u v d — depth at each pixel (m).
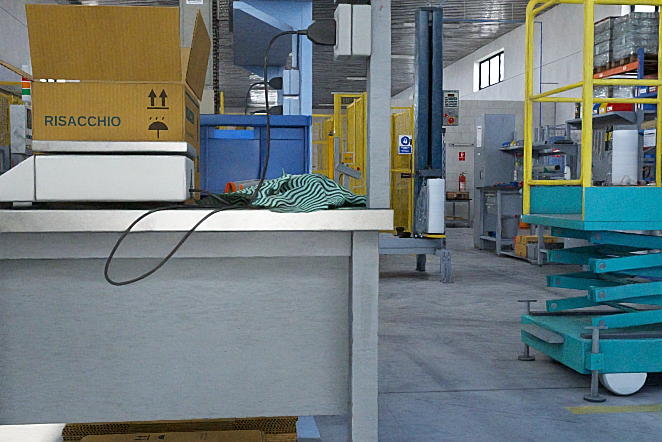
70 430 1.894
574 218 3.611
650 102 4.176
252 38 3.309
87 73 1.593
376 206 1.344
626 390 3.479
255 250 1.352
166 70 1.603
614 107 7.926
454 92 7.872
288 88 2.736
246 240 1.350
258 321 1.397
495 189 10.534
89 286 1.362
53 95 1.599
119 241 1.268
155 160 1.313
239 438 1.826
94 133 1.609
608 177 8.531
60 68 1.586
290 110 2.741
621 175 7.450
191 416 1.391
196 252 1.341
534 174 10.132
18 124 5.807
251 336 1.397
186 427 1.919
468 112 20.021
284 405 1.409
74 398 1.367
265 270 1.395
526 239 9.623
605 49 14.790
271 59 3.860
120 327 1.371
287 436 1.944
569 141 9.353
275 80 2.753
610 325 3.548
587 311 4.133
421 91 7.794
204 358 1.390
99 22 1.561
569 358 3.573
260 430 1.941
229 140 2.090
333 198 1.402
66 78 1.593
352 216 1.330
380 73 1.335
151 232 1.331
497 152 11.396
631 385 3.481
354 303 1.368
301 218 1.321
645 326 3.796
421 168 7.828
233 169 2.094
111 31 1.569
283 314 1.402
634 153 7.436
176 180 1.318
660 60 4.172
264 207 1.403
